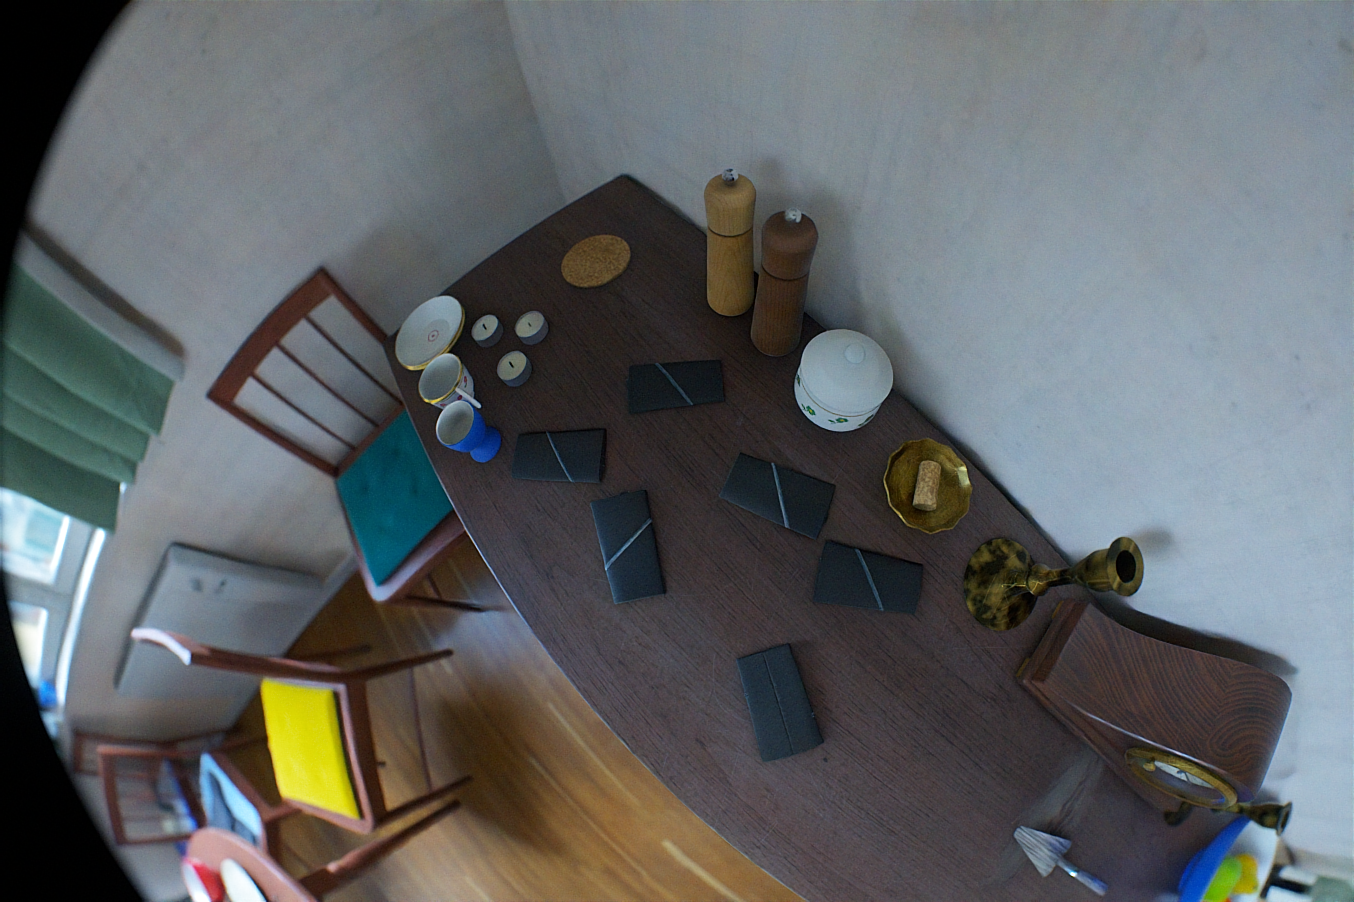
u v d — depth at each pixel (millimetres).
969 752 318
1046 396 310
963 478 402
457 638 1053
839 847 283
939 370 400
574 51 433
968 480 397
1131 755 231
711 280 436
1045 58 142
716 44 293
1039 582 310
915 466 419
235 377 448
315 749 488
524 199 819
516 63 552
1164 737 201
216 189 259
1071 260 220
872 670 350
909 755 319
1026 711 331
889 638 361
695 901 797
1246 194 102
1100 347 240
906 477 414
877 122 258
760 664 342
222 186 267
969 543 396
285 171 355
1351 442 94
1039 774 304
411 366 415
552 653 341
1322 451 116
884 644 359
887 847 282
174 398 342
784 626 363
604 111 504
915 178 272
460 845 782
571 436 413
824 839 286
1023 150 195
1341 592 113
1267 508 168
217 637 546
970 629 364
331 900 516
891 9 179
